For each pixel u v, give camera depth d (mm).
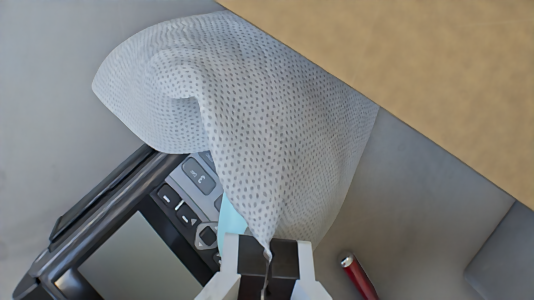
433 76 135
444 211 269
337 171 188
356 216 259
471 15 125
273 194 142
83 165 226
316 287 130
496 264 259
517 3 123
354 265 255
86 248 167
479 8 124
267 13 127
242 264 133
